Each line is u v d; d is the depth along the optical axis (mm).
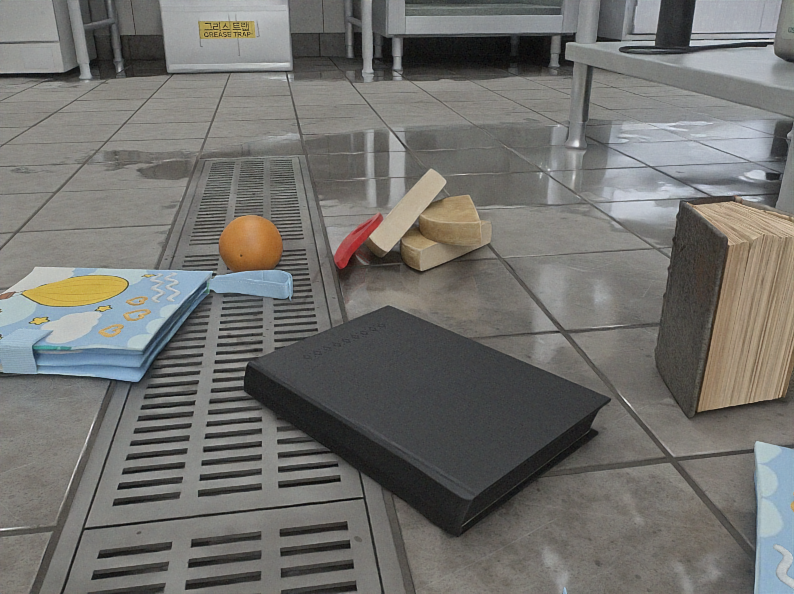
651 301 757
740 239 504
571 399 524
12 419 553
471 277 819
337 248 907
